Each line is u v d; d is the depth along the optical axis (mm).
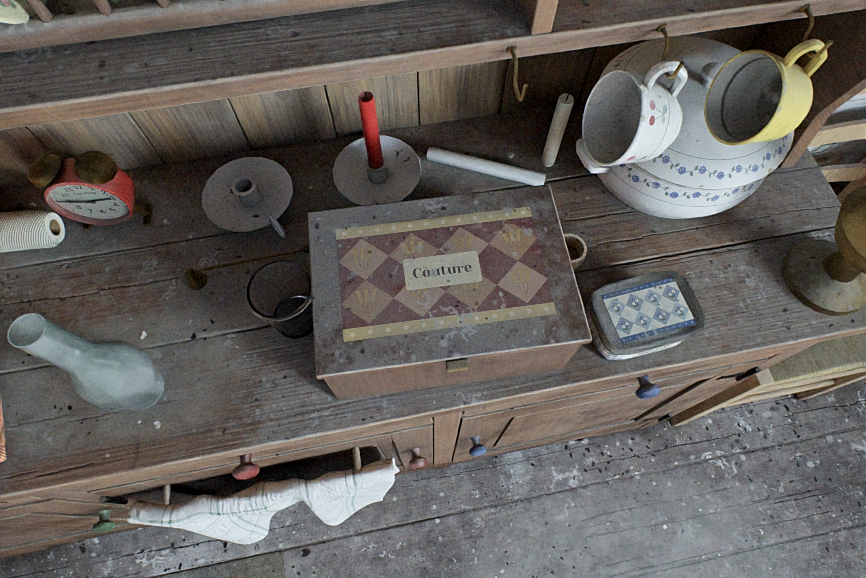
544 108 873
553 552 1400
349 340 573
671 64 447
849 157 1262
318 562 1386
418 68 440
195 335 708
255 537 1107
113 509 1001
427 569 1382
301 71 421
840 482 1475
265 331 711
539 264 612
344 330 578
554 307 590
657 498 1456
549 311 588
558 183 812
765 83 539
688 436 1523
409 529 1419
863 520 1436
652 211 708
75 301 727
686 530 1423
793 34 755
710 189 640
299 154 832
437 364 592
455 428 941
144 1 449
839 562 1394
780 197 804
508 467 1486
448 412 683
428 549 1401
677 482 1473
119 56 423
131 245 764
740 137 538
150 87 410
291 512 1436
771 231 779
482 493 1458
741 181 638
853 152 1244
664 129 477
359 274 606
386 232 628
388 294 596
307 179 812
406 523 1428
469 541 1409
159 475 817
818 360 1149
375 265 610
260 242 767
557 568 1385
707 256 762
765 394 1400
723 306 730
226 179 802
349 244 622
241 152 833
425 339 574
